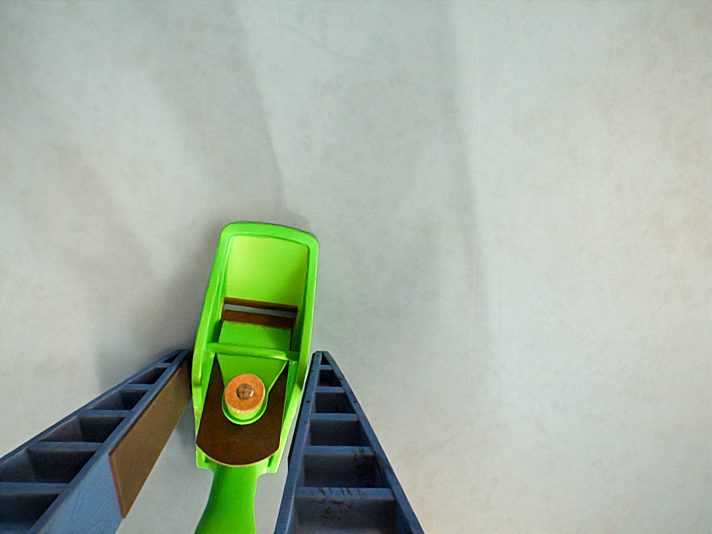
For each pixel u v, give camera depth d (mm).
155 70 147
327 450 105
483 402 182
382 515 93
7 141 143
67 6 140
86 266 152
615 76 171
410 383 176
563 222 176
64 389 156
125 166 149
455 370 178
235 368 143
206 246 157
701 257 188
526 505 192
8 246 147
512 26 162
